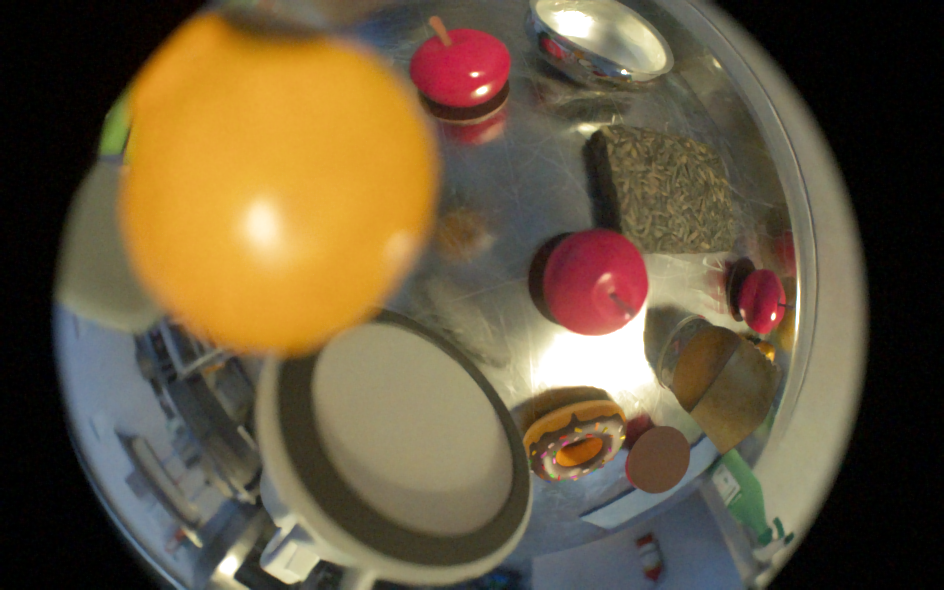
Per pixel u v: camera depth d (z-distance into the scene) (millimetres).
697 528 591
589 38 77
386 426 86
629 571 695
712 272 132
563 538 293
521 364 187
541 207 148
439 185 153
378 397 95
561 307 120
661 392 176
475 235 162
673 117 94
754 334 132
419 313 186
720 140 82
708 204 98
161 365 671
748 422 61
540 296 164
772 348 99
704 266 133
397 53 112
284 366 67
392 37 103
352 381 91
